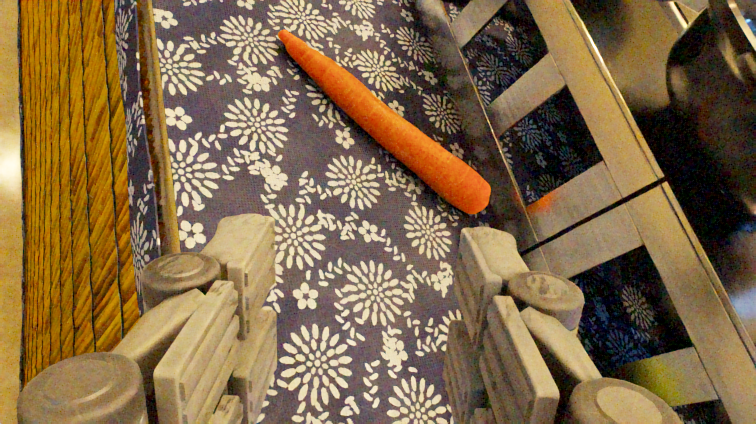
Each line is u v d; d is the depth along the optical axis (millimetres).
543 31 330
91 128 375
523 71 495
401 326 274
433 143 323
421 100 380
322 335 245
